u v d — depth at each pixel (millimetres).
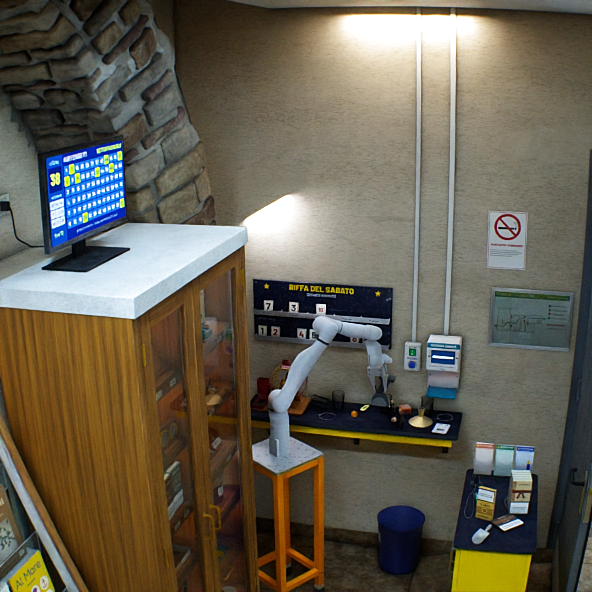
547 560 4316
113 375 2175
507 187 3787
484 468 3506
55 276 2304
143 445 2219
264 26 3862
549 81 3578
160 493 2341
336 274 4154
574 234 3763
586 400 3602
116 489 2299
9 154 2720
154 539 2319
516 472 3196
